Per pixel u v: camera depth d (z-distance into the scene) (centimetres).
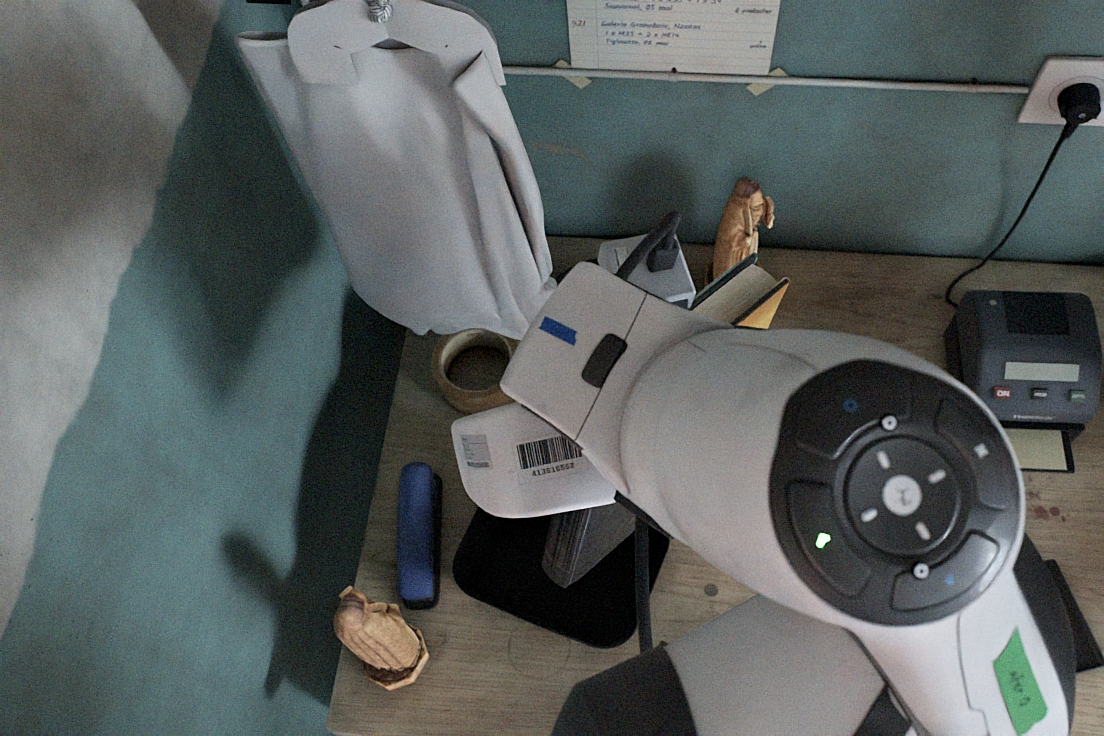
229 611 94.3
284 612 108.5
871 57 94.2
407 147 74.8
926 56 93.4
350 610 84.0
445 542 107.1
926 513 26.7
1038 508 105.2
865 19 90.3
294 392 107.0
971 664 28.8
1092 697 96.5
